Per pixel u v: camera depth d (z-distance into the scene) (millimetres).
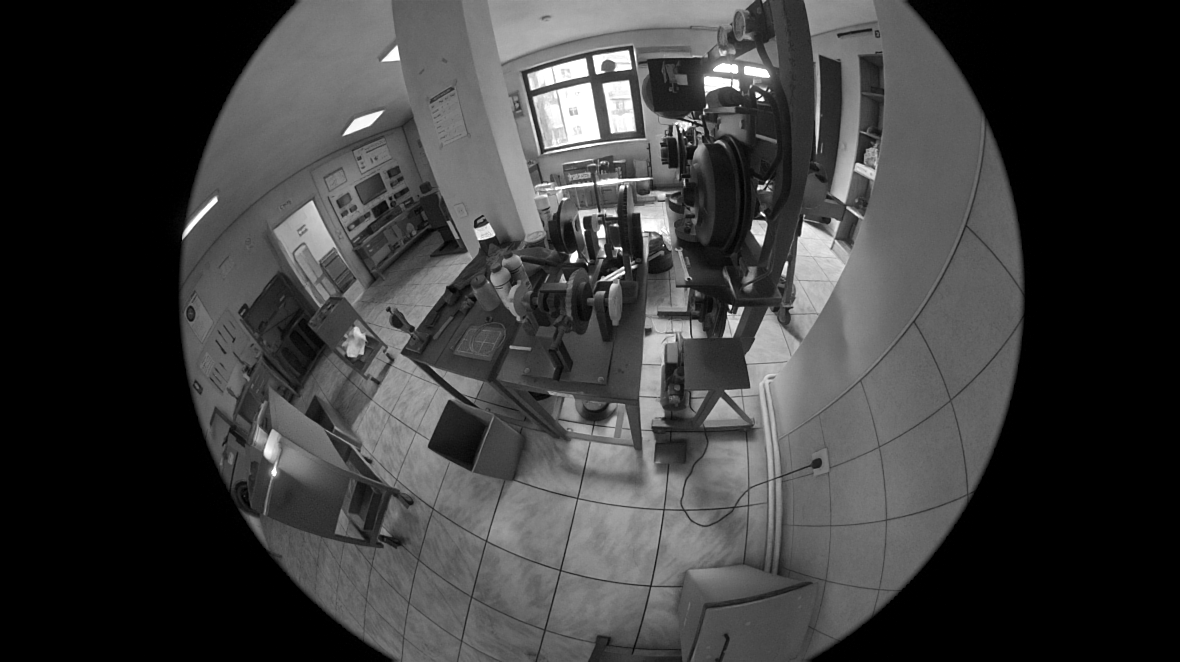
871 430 253
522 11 1069
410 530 576
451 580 397
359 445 932
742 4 839
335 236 2270
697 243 636
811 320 1284
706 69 259
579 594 434
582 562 571
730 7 968
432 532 608
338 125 1242
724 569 407
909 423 140
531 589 444
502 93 866
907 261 210
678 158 731
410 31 407
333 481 336
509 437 942
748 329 462
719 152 364
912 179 148
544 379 591
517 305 613
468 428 1014
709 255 585
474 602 319
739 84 2220
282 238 1654
